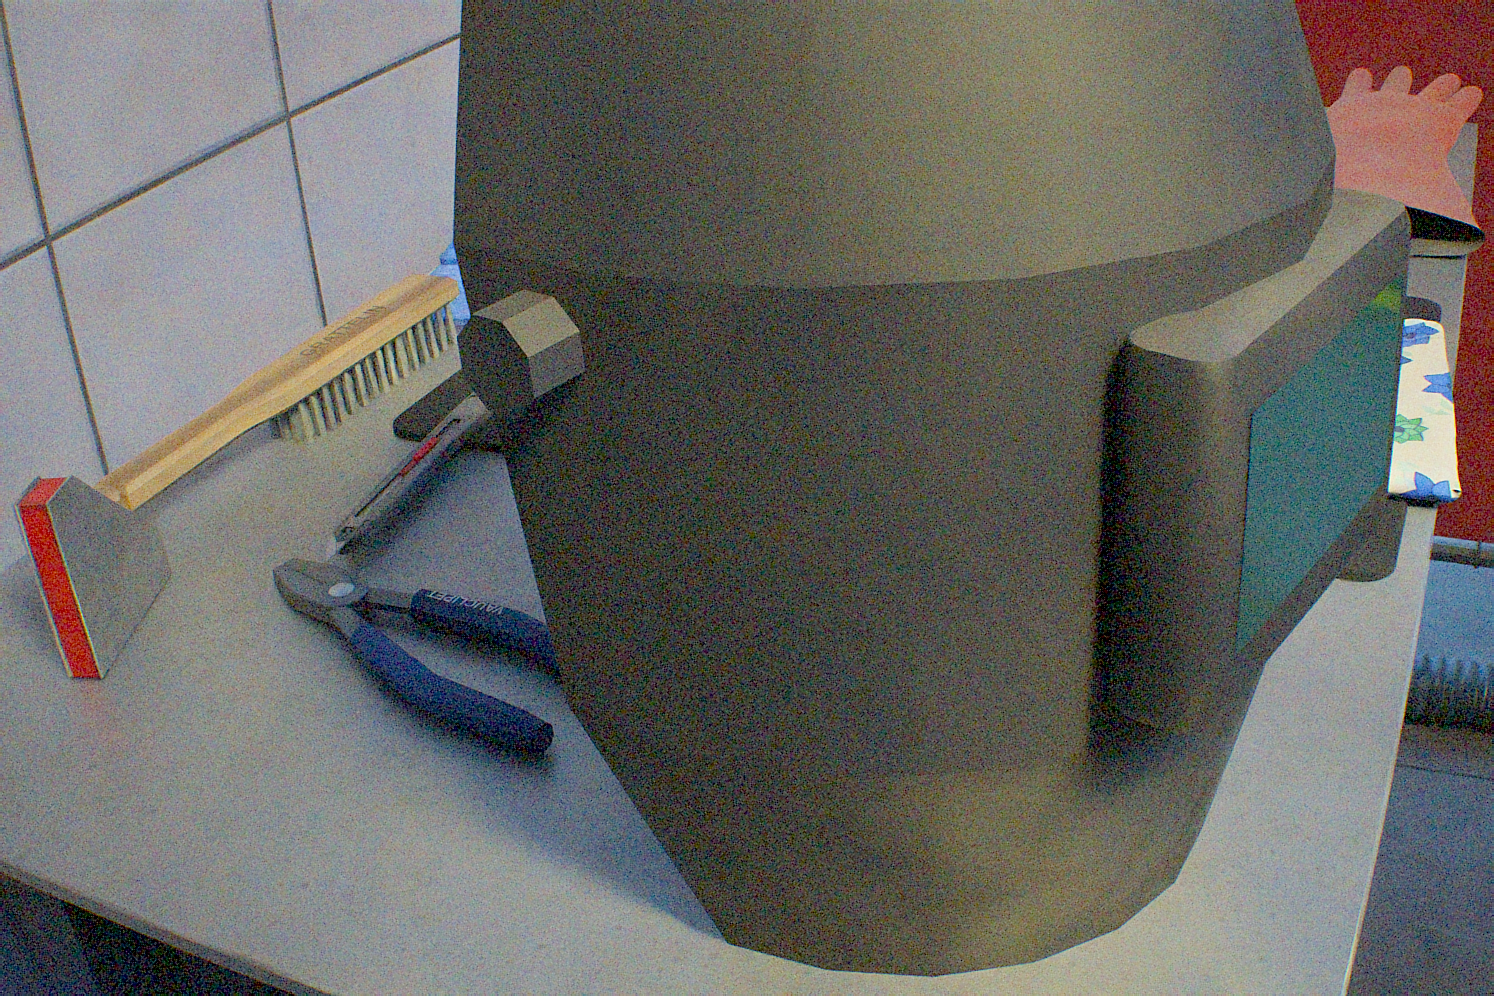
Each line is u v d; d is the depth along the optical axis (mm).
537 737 570
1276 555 387
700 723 418
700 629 402
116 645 650
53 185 774
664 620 406
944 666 393
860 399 358
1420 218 963
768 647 398
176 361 881
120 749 595
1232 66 356
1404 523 666
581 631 428
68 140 778
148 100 827
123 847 543
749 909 469
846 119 336
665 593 401
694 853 462
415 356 878
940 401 357
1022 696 397
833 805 421
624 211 355
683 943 490
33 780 579
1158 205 347
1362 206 412
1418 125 1067
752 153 341
